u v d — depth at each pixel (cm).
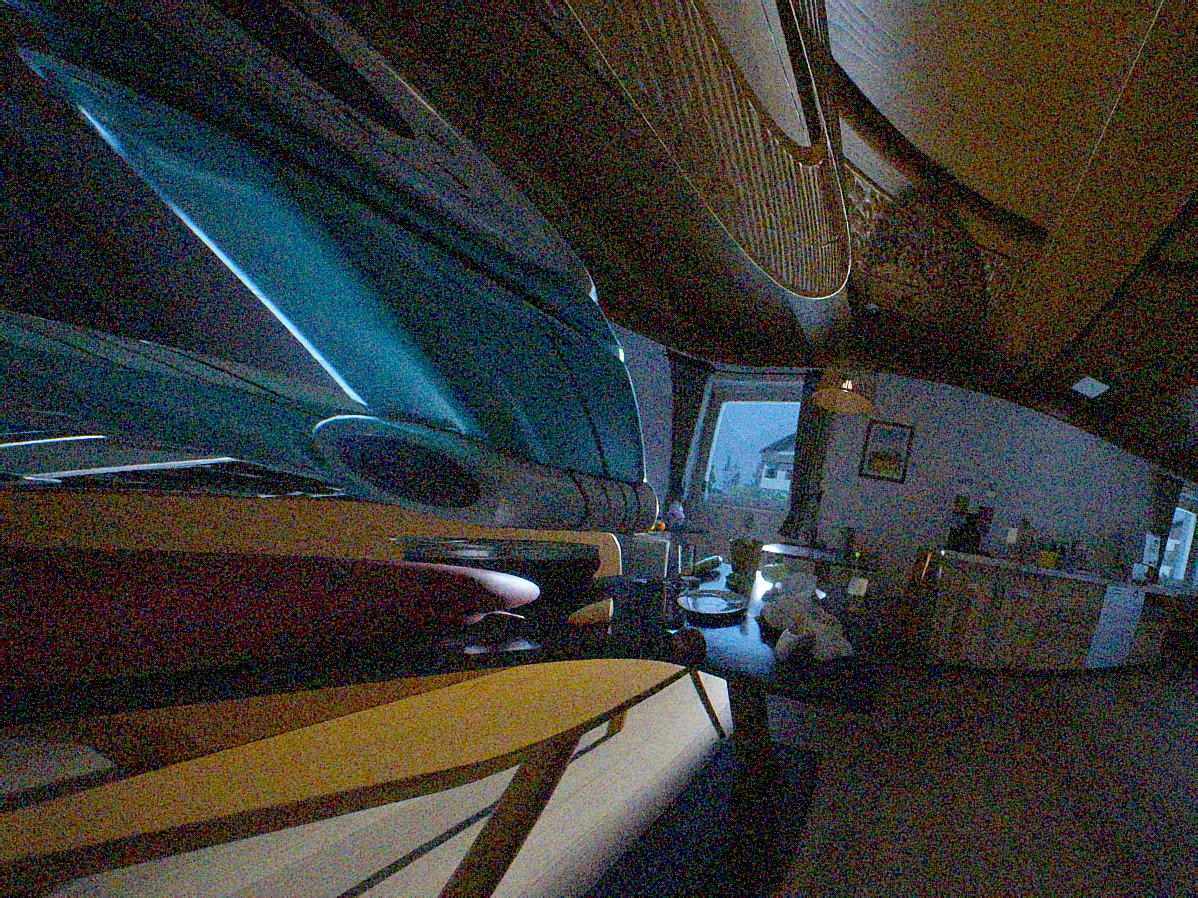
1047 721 145.0
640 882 57.0
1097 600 200.7
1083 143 94.8
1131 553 241.6
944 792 87.2
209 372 26.5
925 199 102.6
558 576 42.0
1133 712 150.2
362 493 23.1
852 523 233.9
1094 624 203.3
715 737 85.9
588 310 22.8
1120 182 91.3
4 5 110.4
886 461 228.8
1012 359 181.6
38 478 26.7
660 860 58.6
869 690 39.6
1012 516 248.0
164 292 184.2
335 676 29.5
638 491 25.6
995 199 102.2
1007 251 110.6
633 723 86.6
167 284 183.9
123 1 18.6
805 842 61.5
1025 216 104.5
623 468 24.6
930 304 148.8
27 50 18.7
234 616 28.1
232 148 18.8
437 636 33.2
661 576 57.4
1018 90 90.4
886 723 130.8
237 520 50.6
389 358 20.2
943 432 232.2
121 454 28.0
